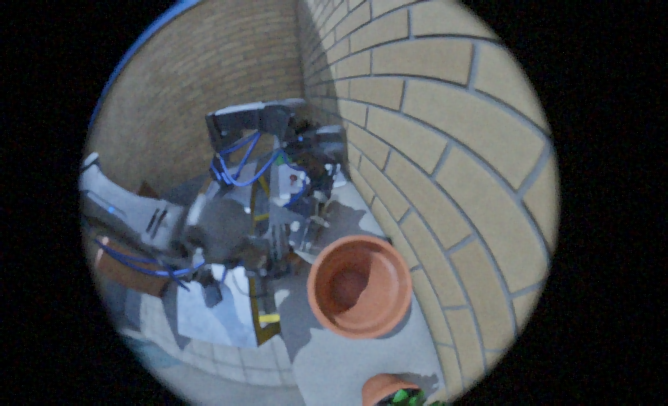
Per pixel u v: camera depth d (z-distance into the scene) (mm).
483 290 50
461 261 103
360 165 397
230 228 102
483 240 71
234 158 1165
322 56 349
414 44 65
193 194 1243
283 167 581
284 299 229
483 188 70
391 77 150
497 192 50
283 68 691
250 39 397
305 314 206
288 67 696
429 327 133
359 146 363
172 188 1026
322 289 172
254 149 1183
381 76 170
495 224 54
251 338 158
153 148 577
